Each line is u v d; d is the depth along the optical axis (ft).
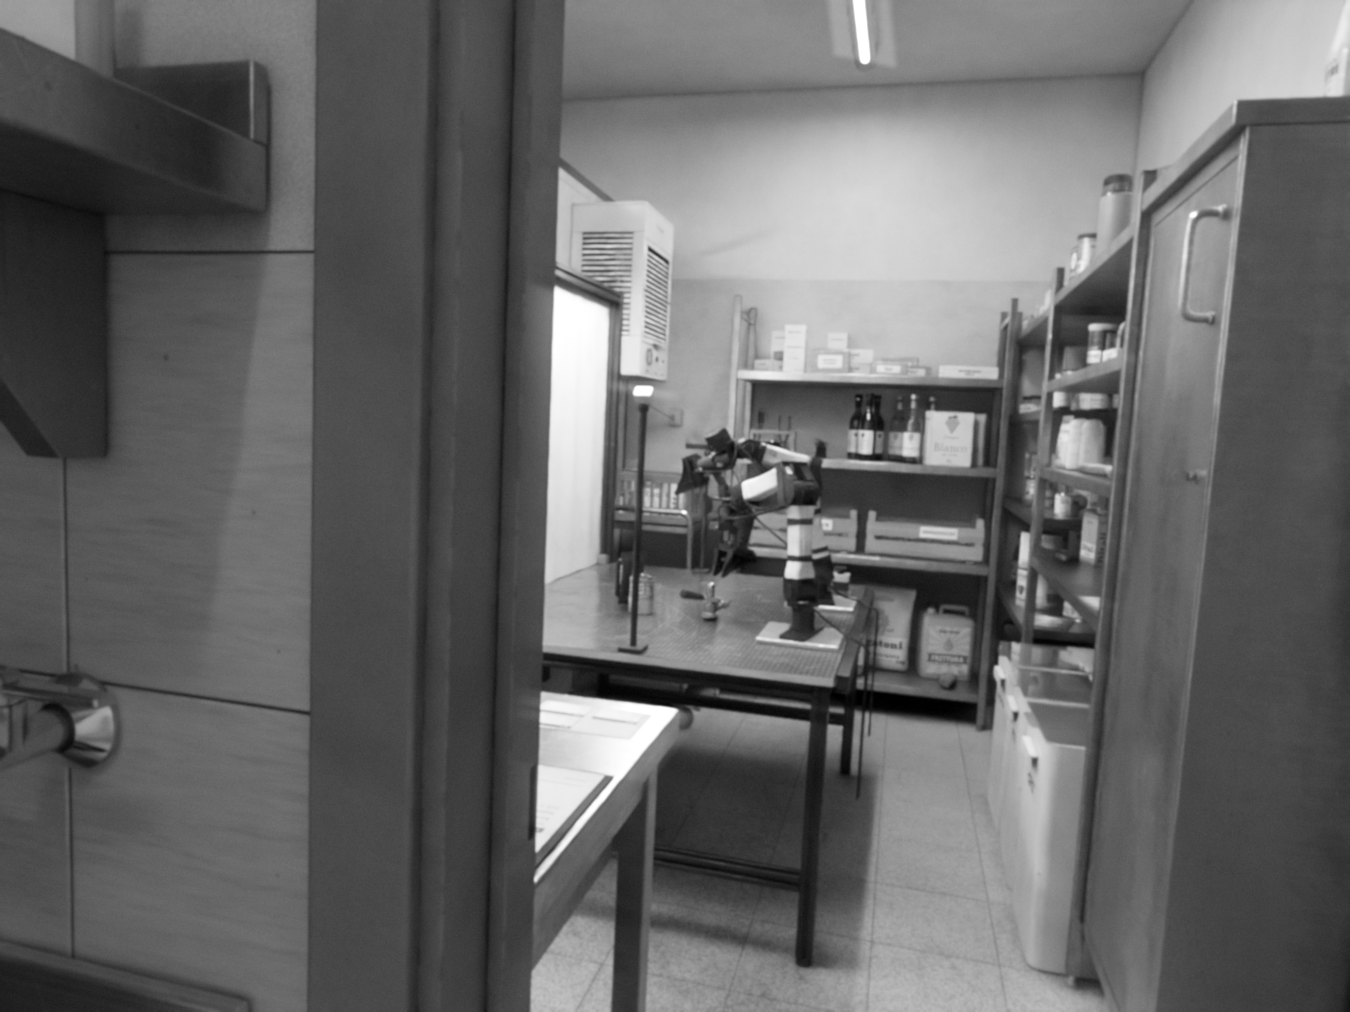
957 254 13.570
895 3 11.041
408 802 1.519
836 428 14.235
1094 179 13.015
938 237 13.620
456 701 1.555
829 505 14.358
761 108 14.133
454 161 1.443
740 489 8.398
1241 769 4.658
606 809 2.973
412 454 1.462
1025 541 11.643
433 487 1.500
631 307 11.920
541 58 1.616
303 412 1.568
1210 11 9.889
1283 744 4.599
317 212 1.470
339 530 1.507
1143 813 5.359
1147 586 5.621
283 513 1.595
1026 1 10.833
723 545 8.463
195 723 1.682
